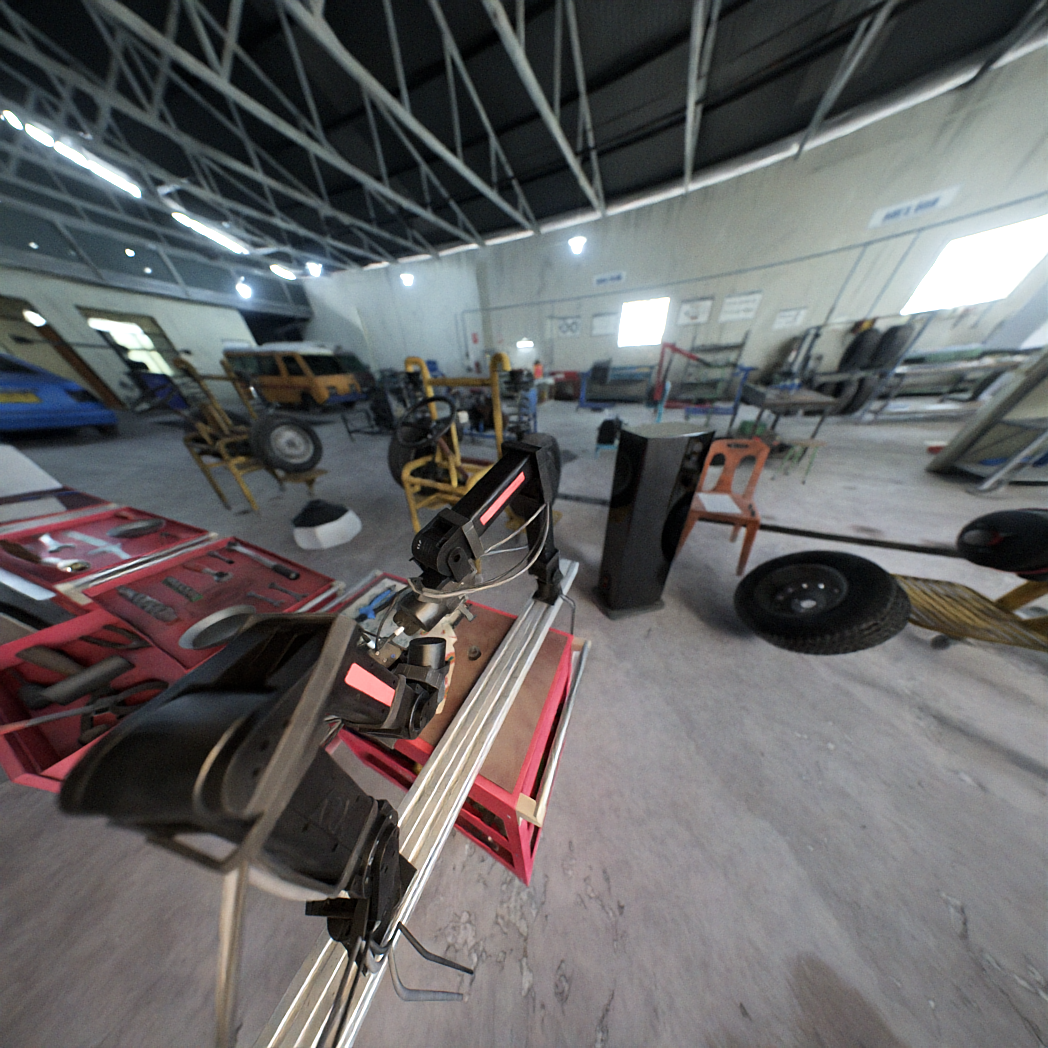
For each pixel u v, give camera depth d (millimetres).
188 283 10043
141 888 985
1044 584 1246
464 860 948
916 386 6682
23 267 8265
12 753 638
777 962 815
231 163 5532
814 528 2476
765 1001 779
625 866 926
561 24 4754
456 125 5186
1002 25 5083
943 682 1395
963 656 1501
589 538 2498
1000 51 5090
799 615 1499
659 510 1360
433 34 4999
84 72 6578
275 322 14230
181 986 847
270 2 5105
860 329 6656
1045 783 1131
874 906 891
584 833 983
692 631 1637
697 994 779
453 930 851
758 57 5039
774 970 807
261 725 176
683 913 862
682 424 1323
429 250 9666
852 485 3158
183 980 853
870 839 987
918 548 2260
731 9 4571
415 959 824
